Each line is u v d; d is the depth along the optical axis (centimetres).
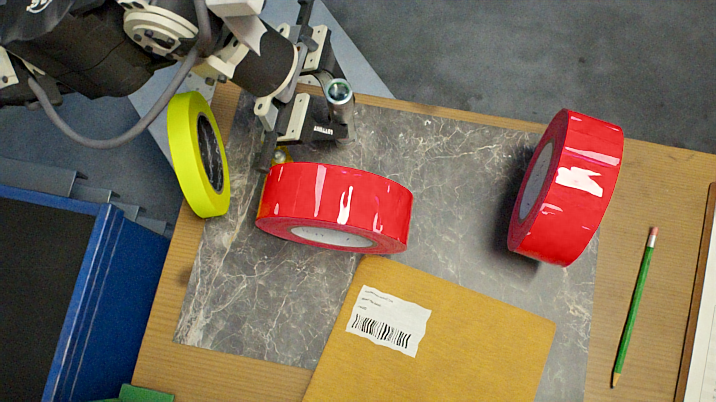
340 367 52.5
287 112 45.6
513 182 57.3
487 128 58.8
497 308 53.7
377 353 52.7
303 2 47.8
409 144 58.5
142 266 59.7
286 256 55.6
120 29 38.6
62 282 50.1
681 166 57.7
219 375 52.9
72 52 37.6
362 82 107.2
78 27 36.2
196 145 47.2
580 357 52.9
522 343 52.8
